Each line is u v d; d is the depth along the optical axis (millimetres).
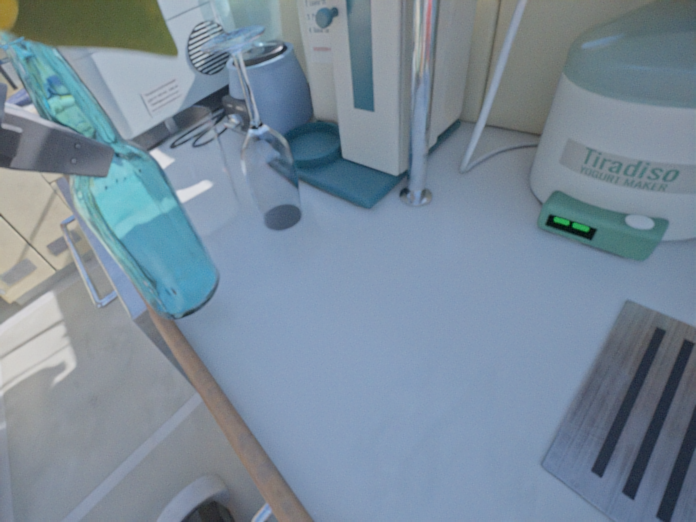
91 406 1233
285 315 308
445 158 409
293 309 310
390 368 250
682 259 251
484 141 412
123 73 573
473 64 403
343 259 337
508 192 343
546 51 343
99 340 1453
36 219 1603
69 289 1763
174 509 775
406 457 210
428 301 281
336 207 397
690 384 197
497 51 376
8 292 1648
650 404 196
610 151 240
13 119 170
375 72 321
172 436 1078
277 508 196
